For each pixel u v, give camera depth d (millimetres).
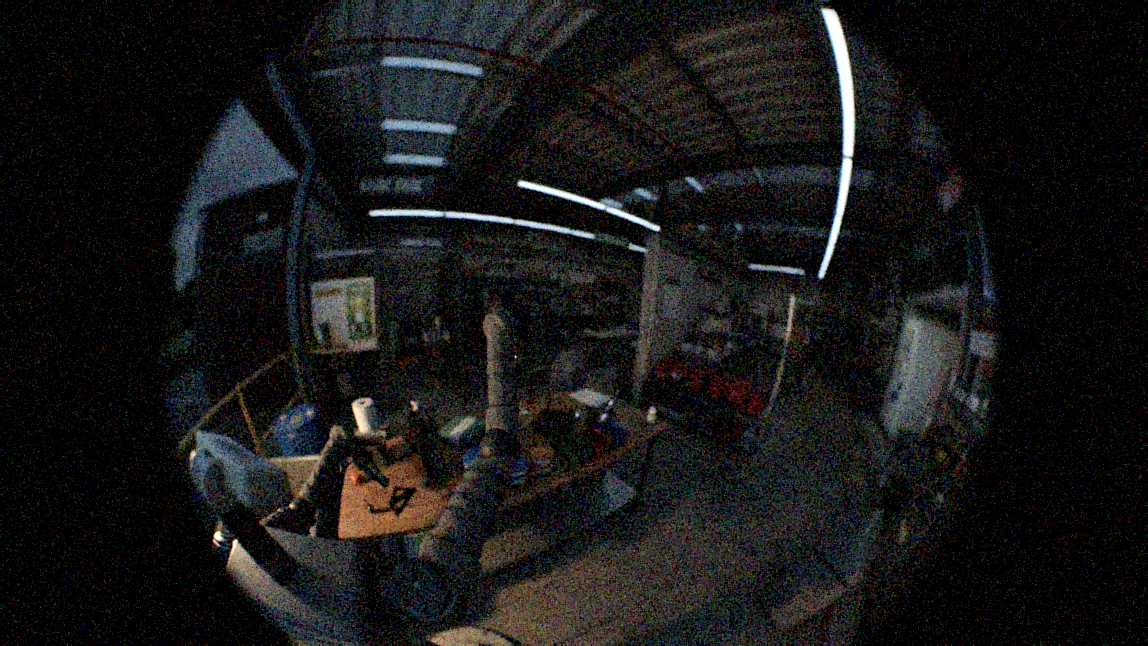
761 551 951
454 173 3450
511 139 2526
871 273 3449
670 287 3191
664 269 3033
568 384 2996
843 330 5042
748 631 386
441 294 5058
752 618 465
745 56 638
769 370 5337
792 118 1082
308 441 908
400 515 572
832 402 3095
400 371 3979
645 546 1240
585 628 647
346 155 1751
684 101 1560
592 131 2444
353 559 135
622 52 1017
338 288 1895
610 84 1489
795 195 2624
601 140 2662
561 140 2676
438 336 3733
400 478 752
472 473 398
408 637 101
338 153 1618
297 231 1221
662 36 736
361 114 1157
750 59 644
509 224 6060
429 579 180
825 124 860
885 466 764
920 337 1009
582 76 1406
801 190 2372
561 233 7113
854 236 2765
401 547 795
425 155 2592
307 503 281
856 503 872
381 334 2371
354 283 2025
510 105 1609
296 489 587
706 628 521
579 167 3248
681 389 2868
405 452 911
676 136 2259
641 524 1448
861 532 272
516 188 4500
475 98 1615
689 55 875
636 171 3490
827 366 5436
